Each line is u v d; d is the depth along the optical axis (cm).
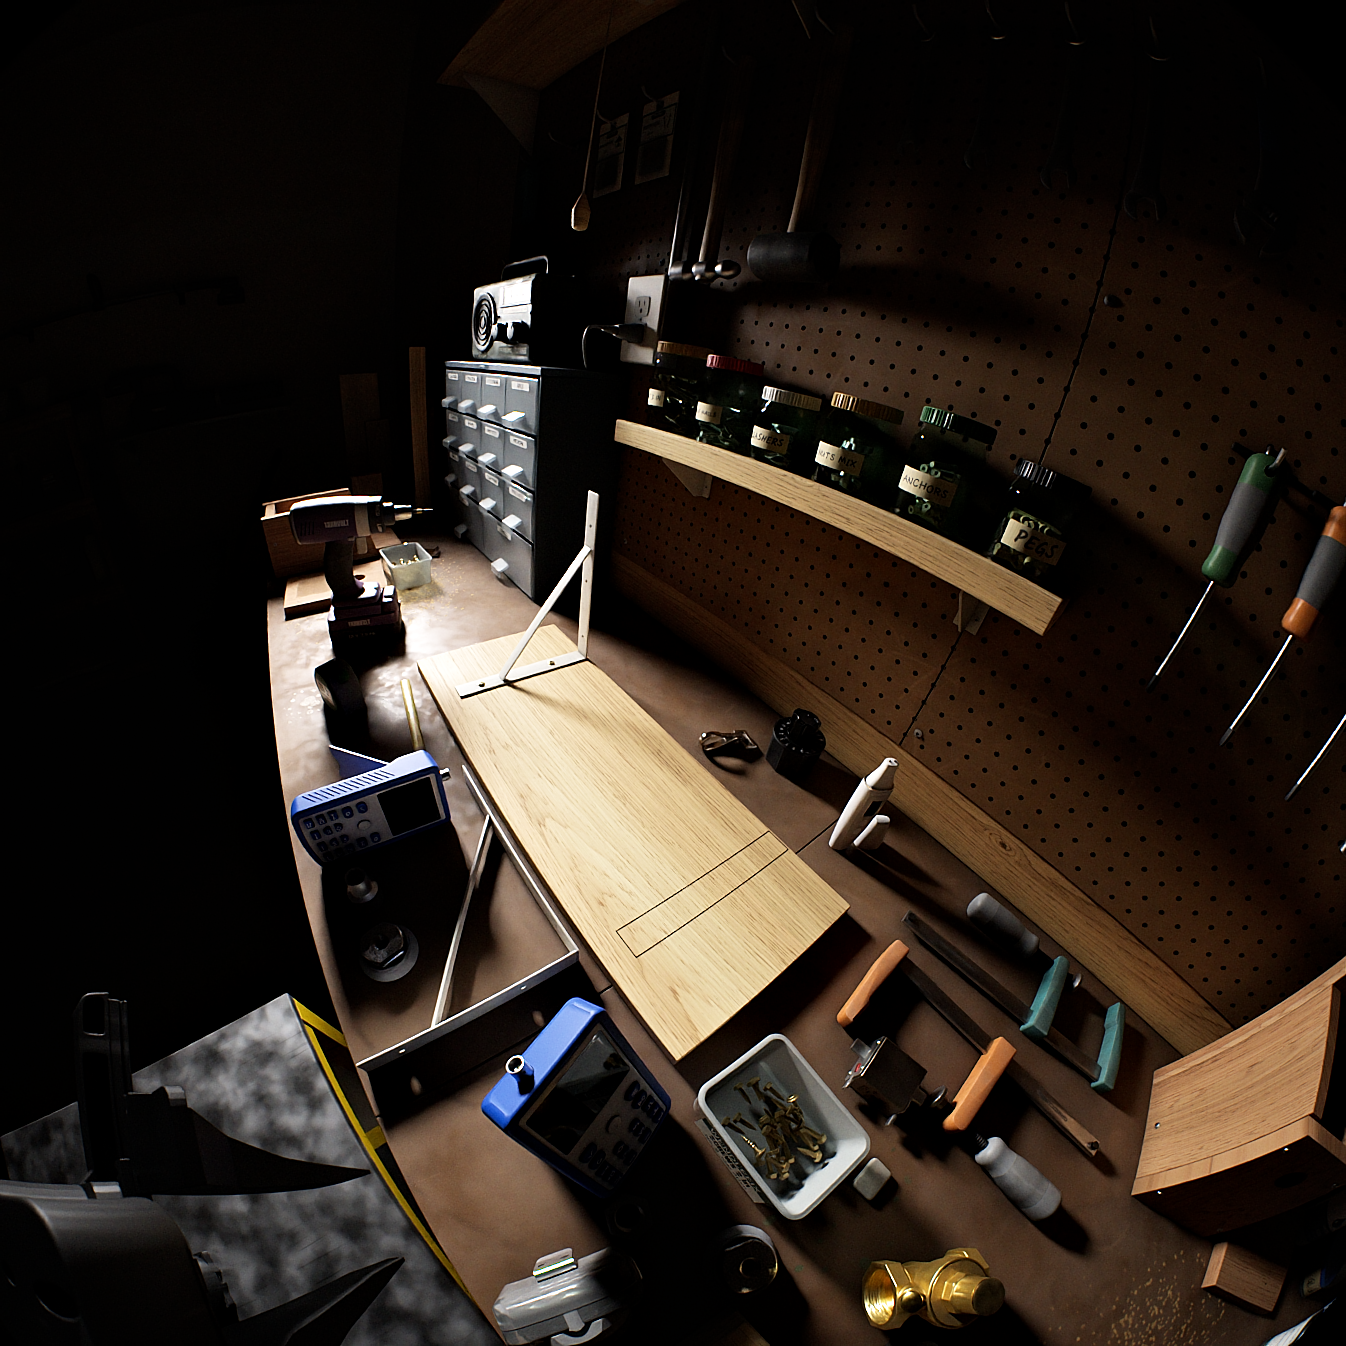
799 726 57.8
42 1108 44.2
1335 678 17.2
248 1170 8.0
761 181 41.1
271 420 177.2
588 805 50.6
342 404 136.2
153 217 87.0
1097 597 33.3
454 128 93.4
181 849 117.1
